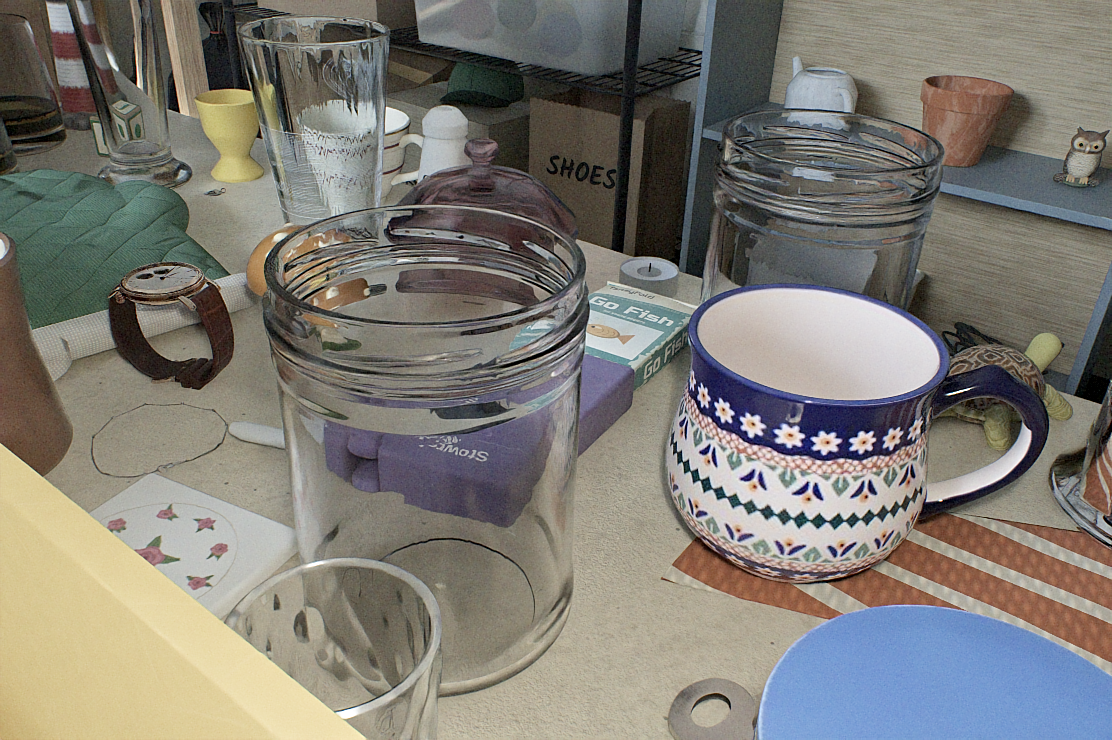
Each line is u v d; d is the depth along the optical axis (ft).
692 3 6.706
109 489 1.338
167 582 0.586
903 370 1.194
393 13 6.934
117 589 0.579
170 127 2.856
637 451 1.470
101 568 0.595
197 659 0.534
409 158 7.170
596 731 1.012
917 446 1.090
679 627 1.149
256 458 1.415
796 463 1.052
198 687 0.537
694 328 1.141
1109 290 4.900
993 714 0.630
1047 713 0.632
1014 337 6.239
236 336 1.741
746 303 1.249
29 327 1.328
